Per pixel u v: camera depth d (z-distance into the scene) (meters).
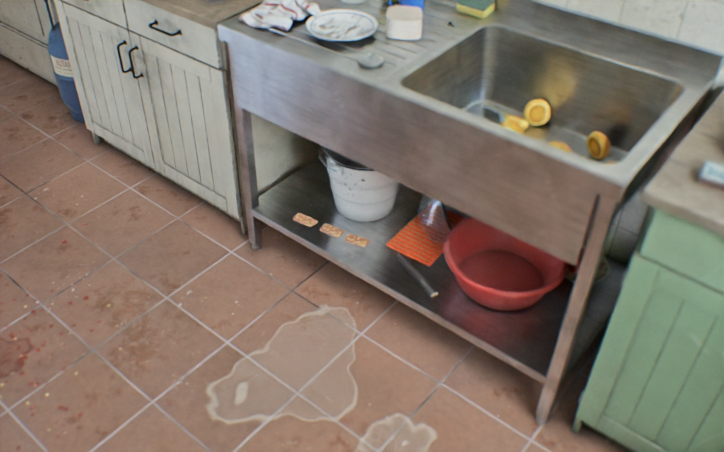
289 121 2.044
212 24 2.088
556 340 1.972
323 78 1.849
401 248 2.277
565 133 1.993
